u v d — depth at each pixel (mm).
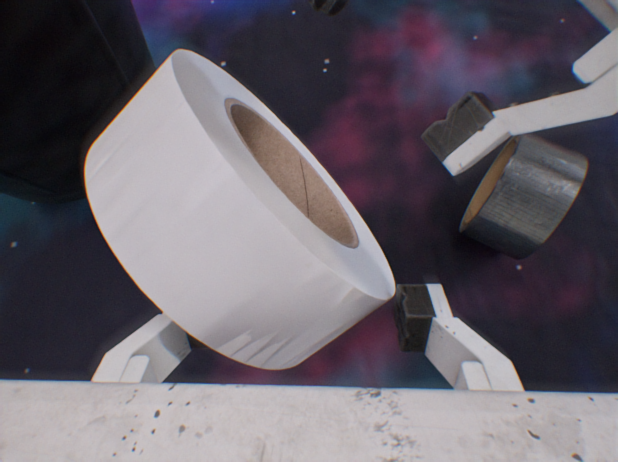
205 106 118
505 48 430
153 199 109
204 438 88
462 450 84
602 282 348
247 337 119
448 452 84
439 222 375
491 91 415
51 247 396
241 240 105
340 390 98
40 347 365
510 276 355
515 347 337
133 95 353
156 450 87
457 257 364
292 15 465
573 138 392
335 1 128
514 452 84
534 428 87
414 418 90
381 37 446
